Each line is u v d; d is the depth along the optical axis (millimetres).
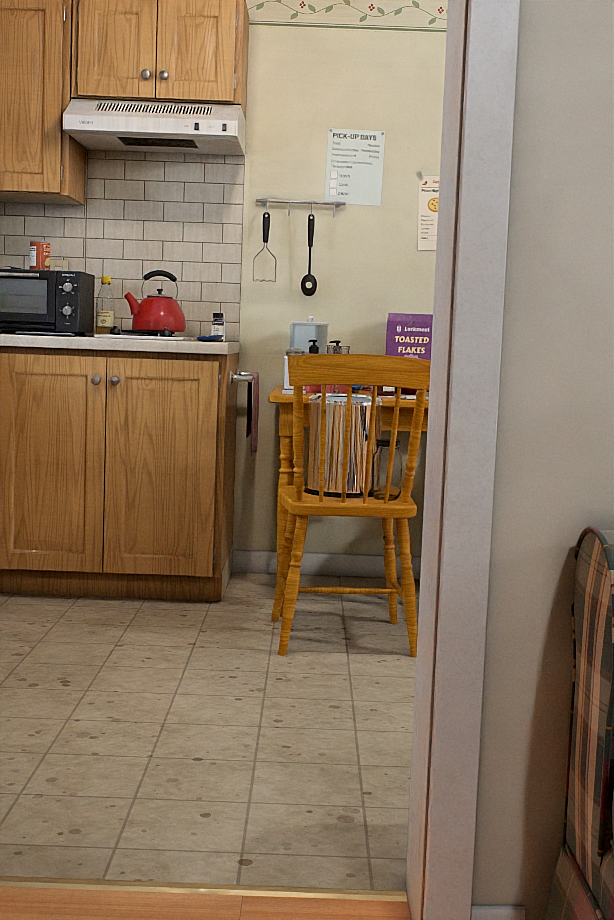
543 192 1664
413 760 1950
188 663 3301
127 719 2806
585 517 1717
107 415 3925
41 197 4267
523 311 1679
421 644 1891
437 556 1711
